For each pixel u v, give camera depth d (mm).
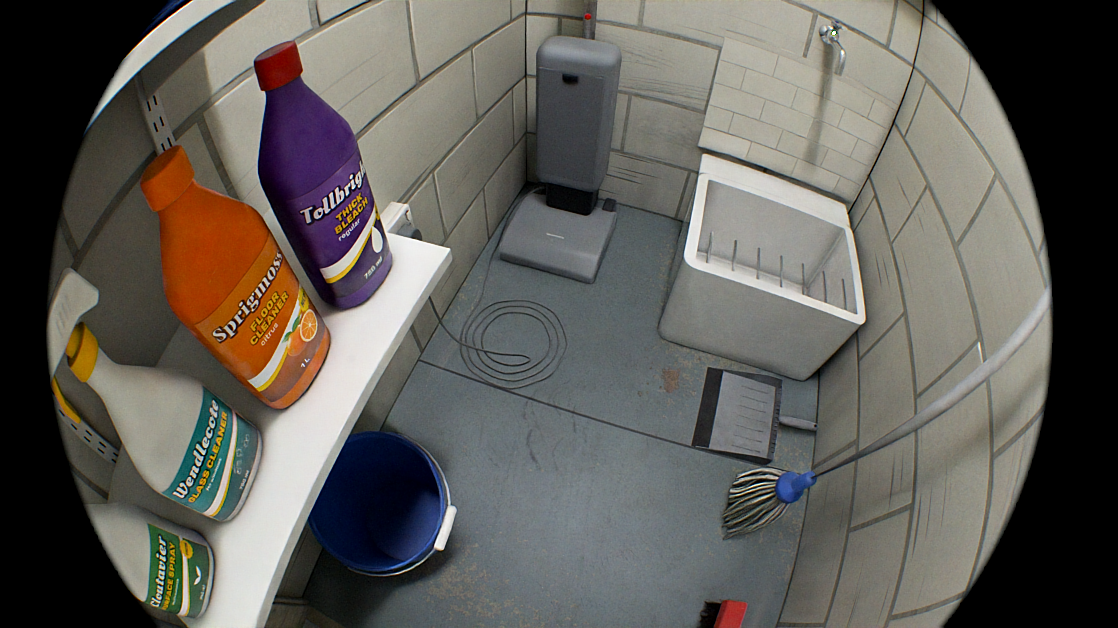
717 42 950
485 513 964
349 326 406
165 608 162
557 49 925
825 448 980
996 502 270
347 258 367
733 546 912
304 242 332
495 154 1251
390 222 792
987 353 425
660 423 1101
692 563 894
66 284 106
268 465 322
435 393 1134
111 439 291
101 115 169
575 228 1368
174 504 281
